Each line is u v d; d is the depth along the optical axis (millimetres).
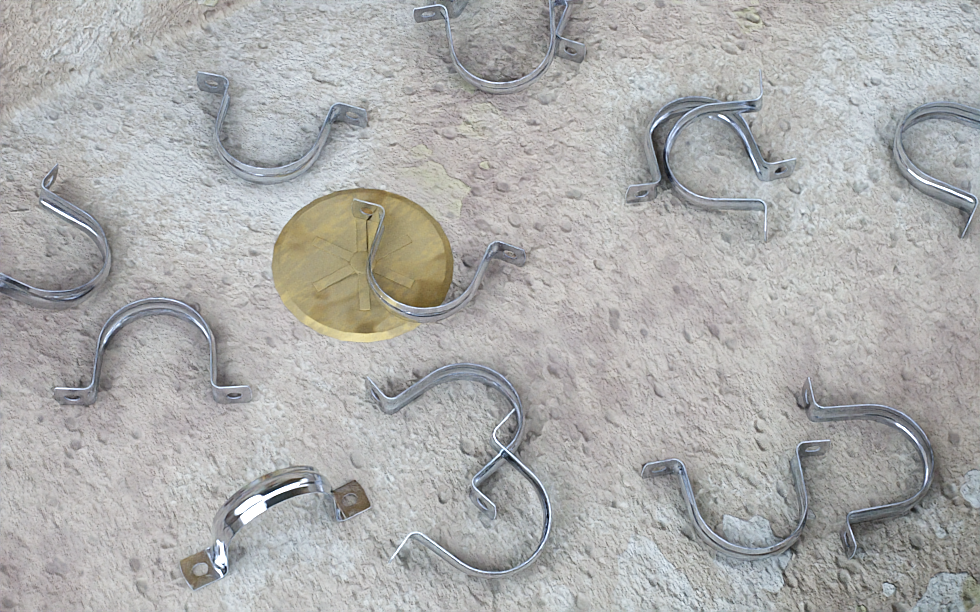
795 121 814
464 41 824
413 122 800
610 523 713
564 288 764
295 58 813
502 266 767
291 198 777
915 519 723
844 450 736
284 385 734
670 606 698
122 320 739
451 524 709
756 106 795
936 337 764
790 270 776
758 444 734
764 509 721
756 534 715
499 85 800
